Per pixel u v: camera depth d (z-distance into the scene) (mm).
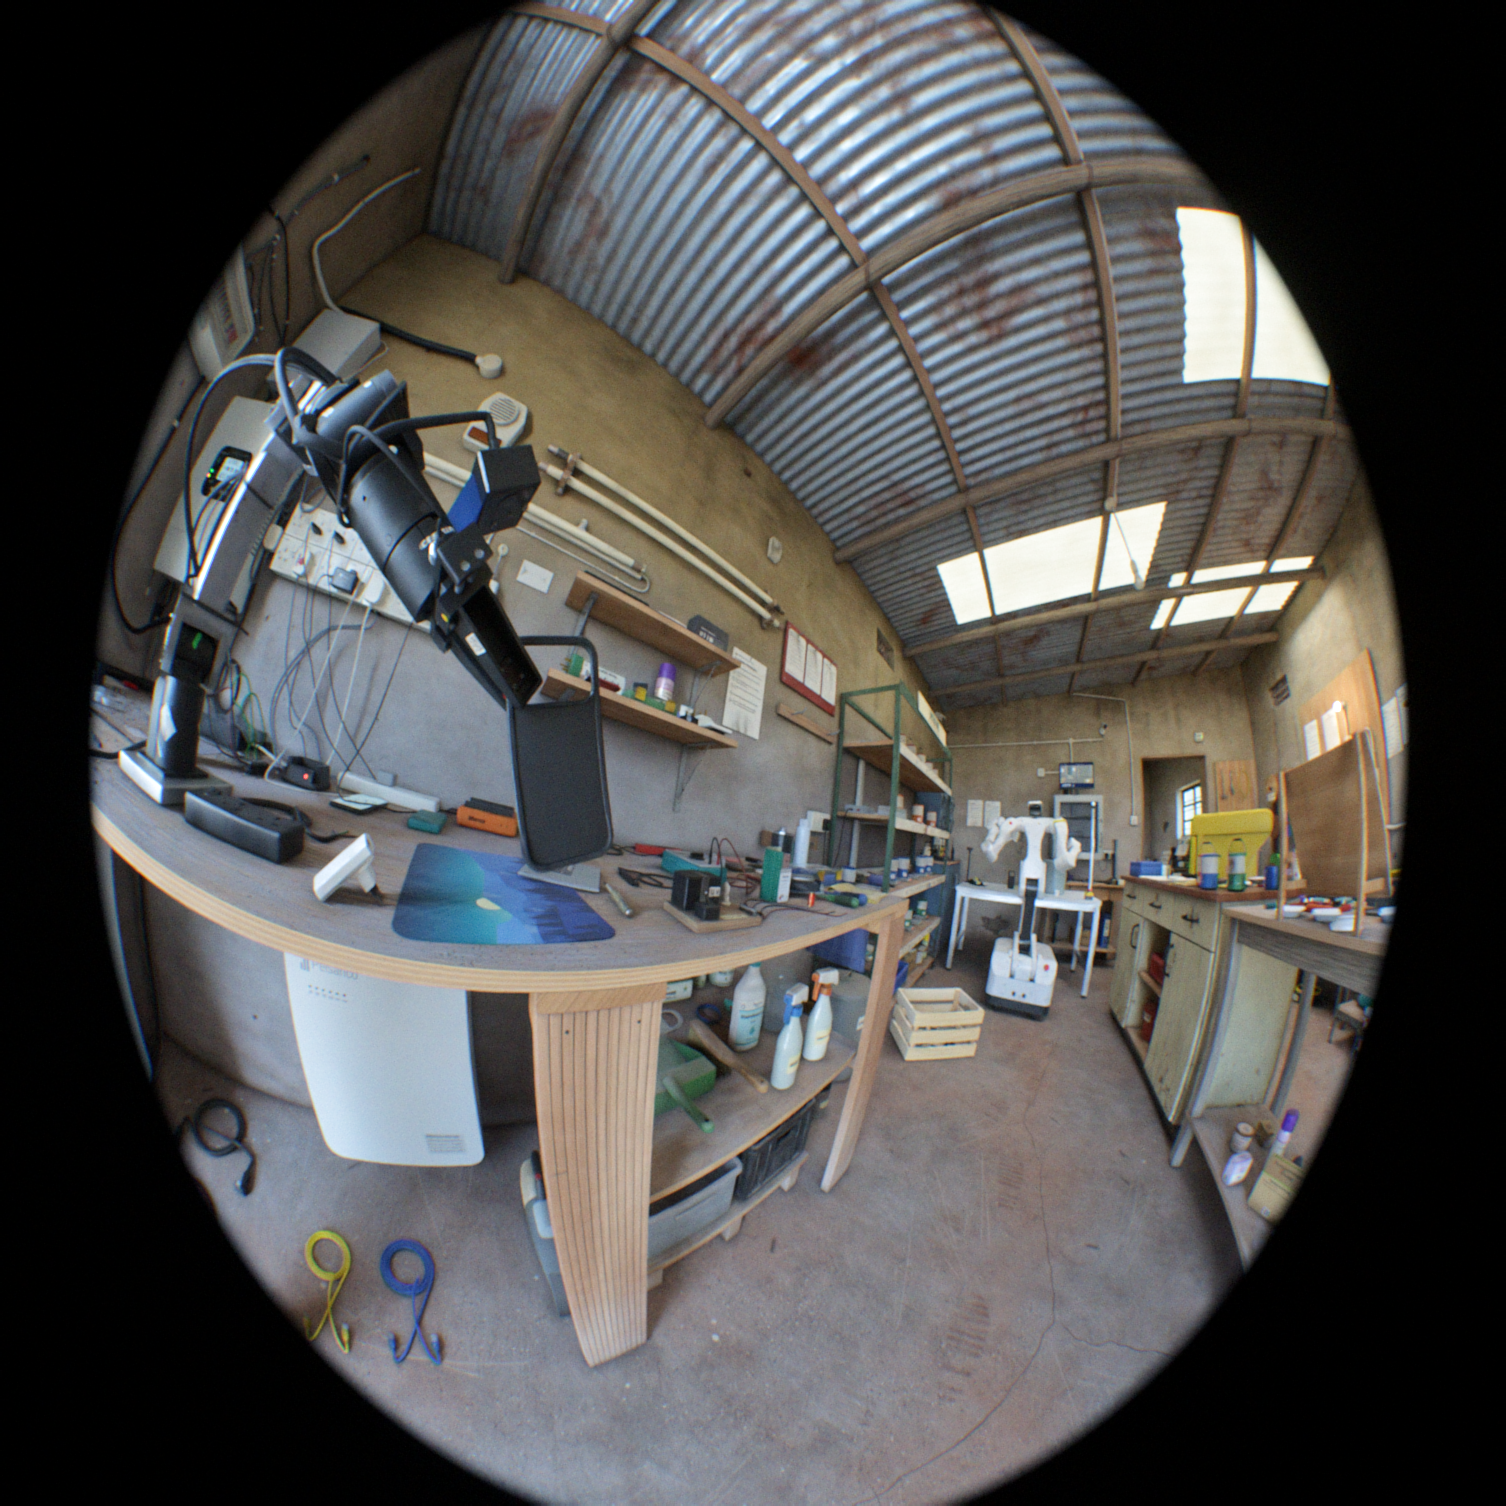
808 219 453
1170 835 2572
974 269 430
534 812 204
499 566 689
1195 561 696
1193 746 1435
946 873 2628
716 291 735
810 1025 696
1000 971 1644
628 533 981
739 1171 480
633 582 1002
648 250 557
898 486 1492
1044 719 3045
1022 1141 572
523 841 195
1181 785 2315
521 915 287
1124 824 2068
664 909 469
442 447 505
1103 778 2356
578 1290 129
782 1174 585
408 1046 328
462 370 480
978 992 1894
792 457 1466
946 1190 506
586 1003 234
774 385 1119
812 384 1078
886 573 2165
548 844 209
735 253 593
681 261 614
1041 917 2607
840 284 611
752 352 972
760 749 1419
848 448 1354
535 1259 229
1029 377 681
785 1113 491
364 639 427
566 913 340
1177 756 1606
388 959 122
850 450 1360
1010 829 2056
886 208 354
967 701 3773
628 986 266
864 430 1249
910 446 1242
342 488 65
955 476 1301
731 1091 541
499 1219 273
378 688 465
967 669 3077
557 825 215
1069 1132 494
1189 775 2086
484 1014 595
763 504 1494
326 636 342
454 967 159
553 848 212
